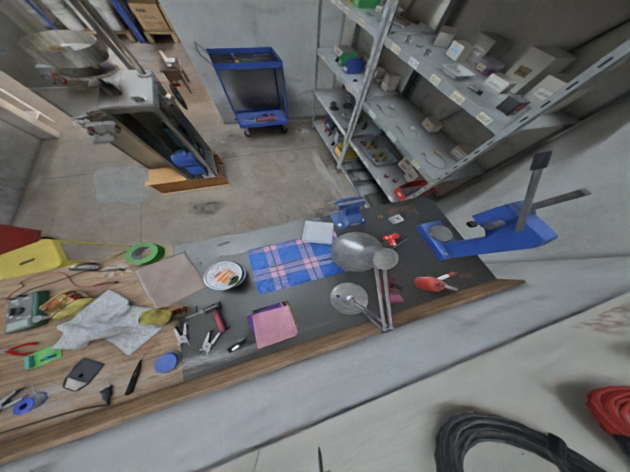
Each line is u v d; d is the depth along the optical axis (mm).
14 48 767
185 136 1422
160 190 1659
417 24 962
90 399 464
